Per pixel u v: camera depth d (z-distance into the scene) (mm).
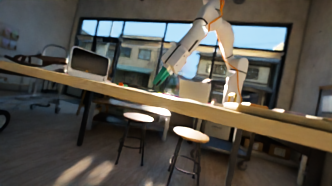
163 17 3552
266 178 1571
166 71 505
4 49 3155
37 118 1915
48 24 3879
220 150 1655
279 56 2747
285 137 275
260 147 2338
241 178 1449
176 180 1176
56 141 1401
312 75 2201
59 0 4023
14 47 3288
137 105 2321
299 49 2615
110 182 988
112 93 412
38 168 975
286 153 2216
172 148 1869
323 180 289
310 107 2109
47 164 1035
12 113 1903
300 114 362
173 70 523
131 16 3863
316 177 300
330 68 1901
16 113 1935
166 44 3488
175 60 477
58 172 977
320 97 1919
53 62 863
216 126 2477
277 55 2759
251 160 2055
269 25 2851
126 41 3910
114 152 1428
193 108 335
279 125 280
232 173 955
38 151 1171
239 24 3031
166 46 3518
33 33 3599
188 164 1509
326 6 2204
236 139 963
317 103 1929
